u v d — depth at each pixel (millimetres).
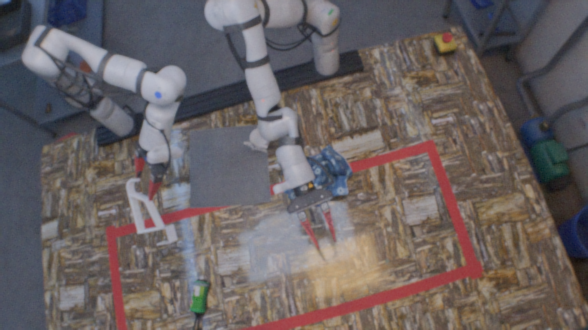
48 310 1291
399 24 2549
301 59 2546
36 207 2446
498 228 1196
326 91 1436
